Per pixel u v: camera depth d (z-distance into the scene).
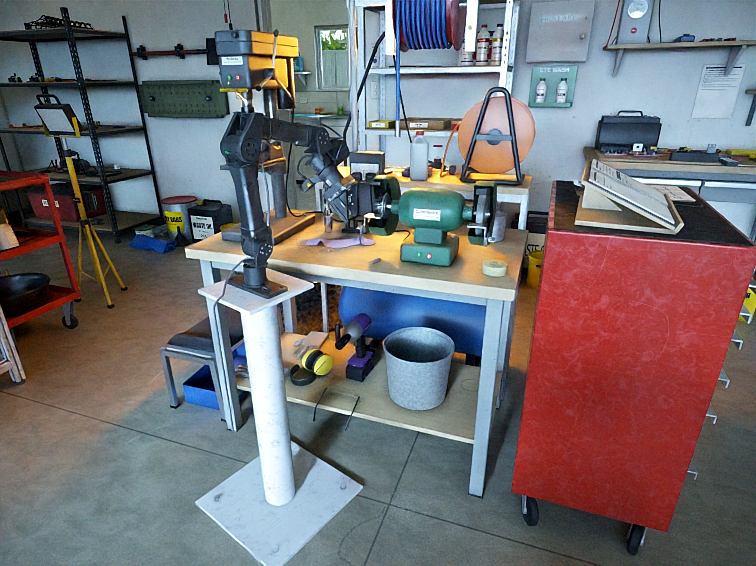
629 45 2.713
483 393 1.468
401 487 1.674
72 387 2.247
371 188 1.901
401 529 1.518
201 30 3.839
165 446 1.876
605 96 3.049
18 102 4.818
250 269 1.278
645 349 1.176
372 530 1.516
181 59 3.999
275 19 6.400
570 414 1.314
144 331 2.747
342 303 2.297
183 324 2.822
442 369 1.697
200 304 3.074
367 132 3.241
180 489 1.676
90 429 1.973
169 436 1.929
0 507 1.613
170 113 4.170
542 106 3.120
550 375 1.291
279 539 1.475
